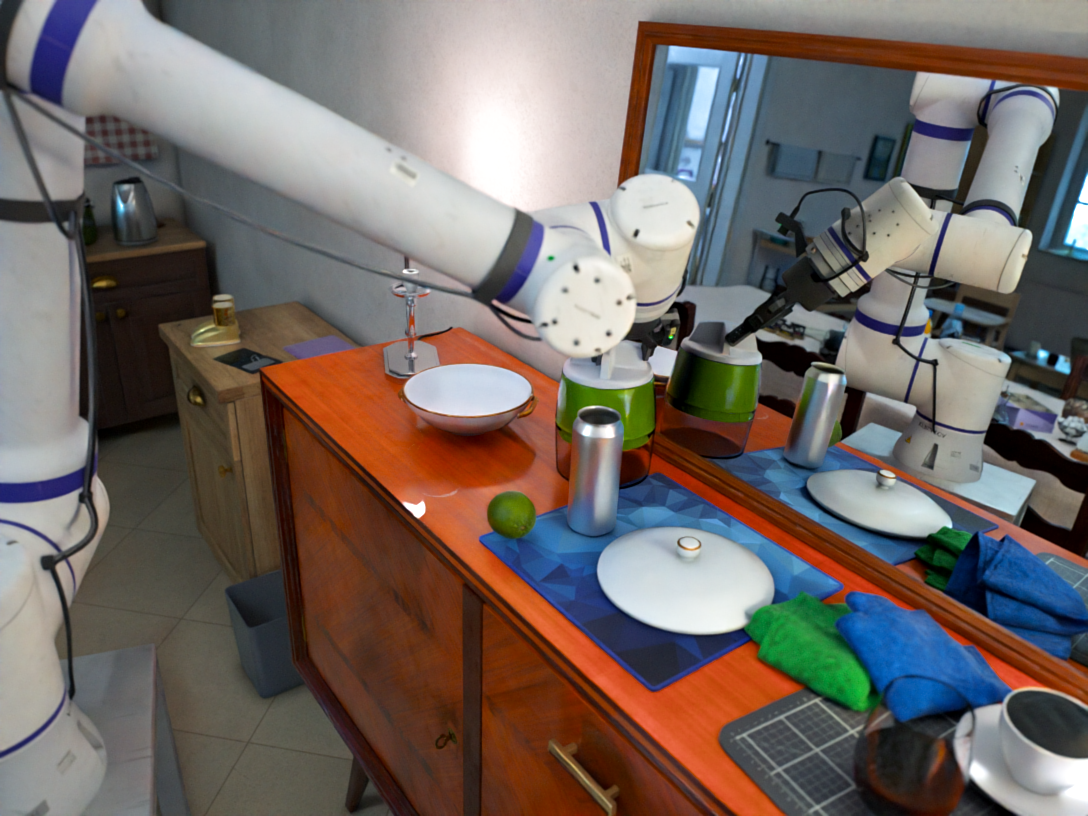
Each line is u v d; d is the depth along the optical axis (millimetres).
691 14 1216
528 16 1510
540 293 799
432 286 816
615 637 985
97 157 3318
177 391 2555
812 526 1166
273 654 2214
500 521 1124
